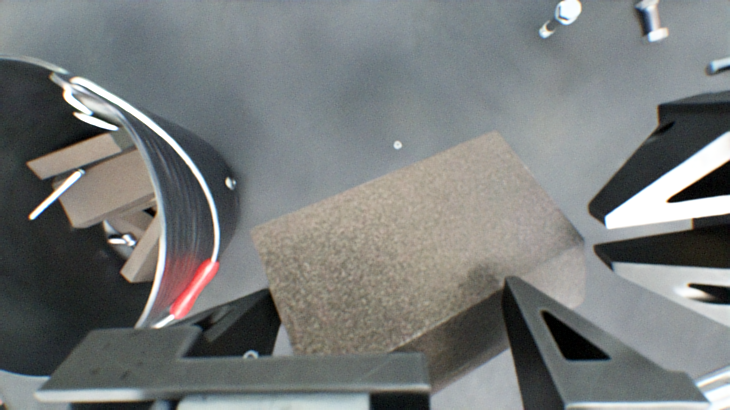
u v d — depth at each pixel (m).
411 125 0.486
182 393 0.067
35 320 0.402
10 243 0.430
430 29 0.467
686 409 0.074
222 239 0.469
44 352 0.370
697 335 0.484
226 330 0.091
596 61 0.452
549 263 0.128
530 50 0.458
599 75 0.454
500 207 0.137
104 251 0.529
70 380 0.071
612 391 0.077
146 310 0.310
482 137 0.153
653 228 0.472
